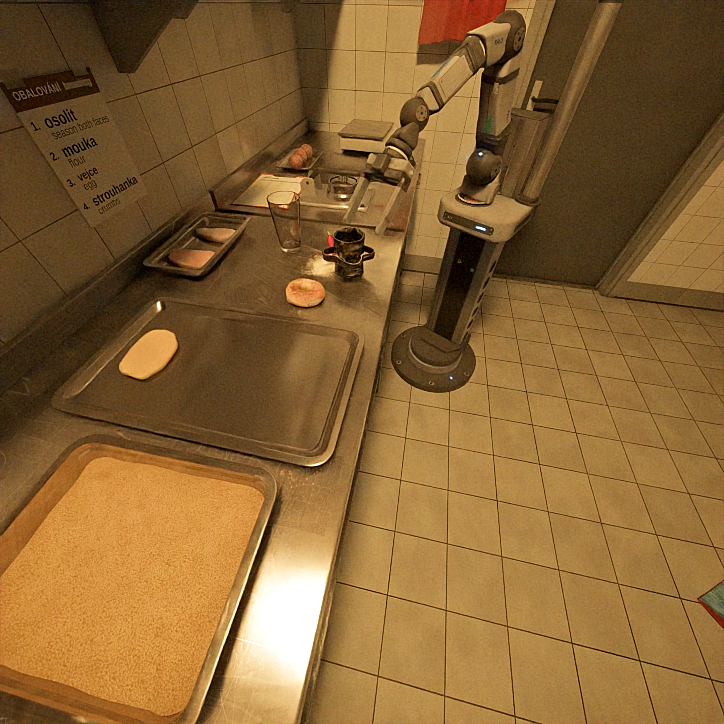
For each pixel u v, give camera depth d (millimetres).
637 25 1372
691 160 1651
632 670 975
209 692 340
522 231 2112
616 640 1021
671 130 1597
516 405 1613
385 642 1009
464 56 708
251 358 650
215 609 363
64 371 625
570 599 1089
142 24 654
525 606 1075
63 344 673
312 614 384
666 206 1772
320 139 1690
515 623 1045
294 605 389
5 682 308
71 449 451
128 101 765
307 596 396
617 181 1801
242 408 571
